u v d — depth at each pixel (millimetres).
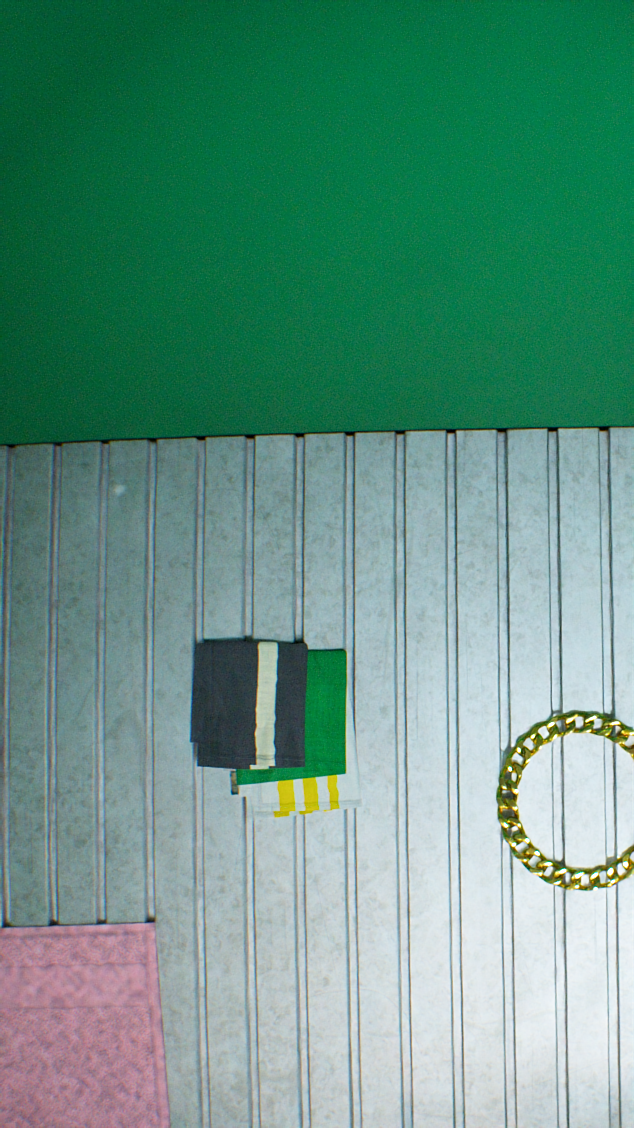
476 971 1077
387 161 596
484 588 1097
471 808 1086
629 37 490
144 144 566
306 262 720
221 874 1082
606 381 972
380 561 1099
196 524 1107
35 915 1079
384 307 800
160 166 589
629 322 837
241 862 1083
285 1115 1069
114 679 1092
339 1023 1074
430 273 744
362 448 1105
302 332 842
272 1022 1074
